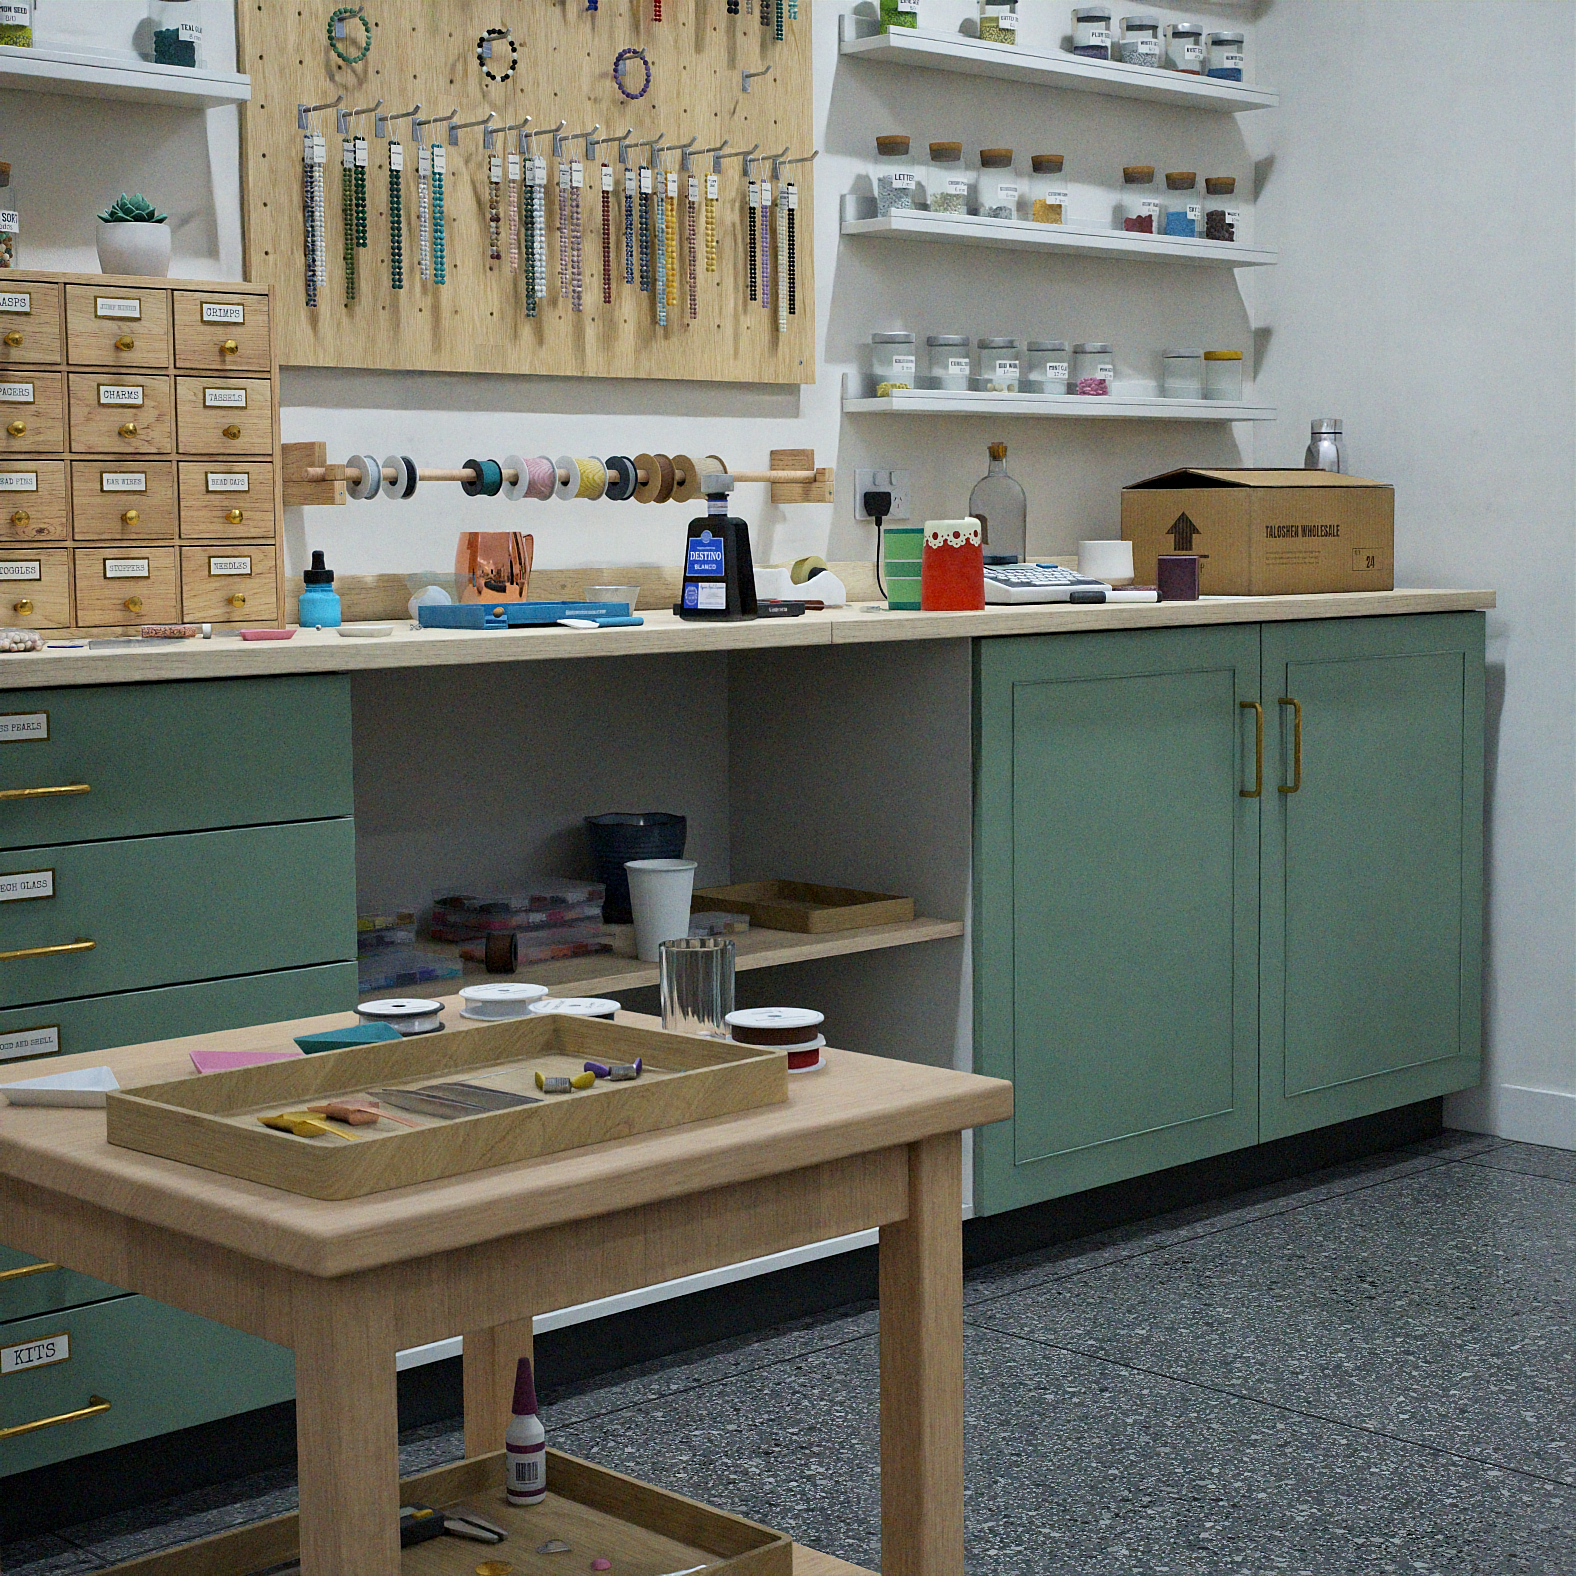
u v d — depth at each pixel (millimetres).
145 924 2818
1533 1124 4545
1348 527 4376
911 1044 3803
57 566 3067
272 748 2911
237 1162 1304
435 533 3658
